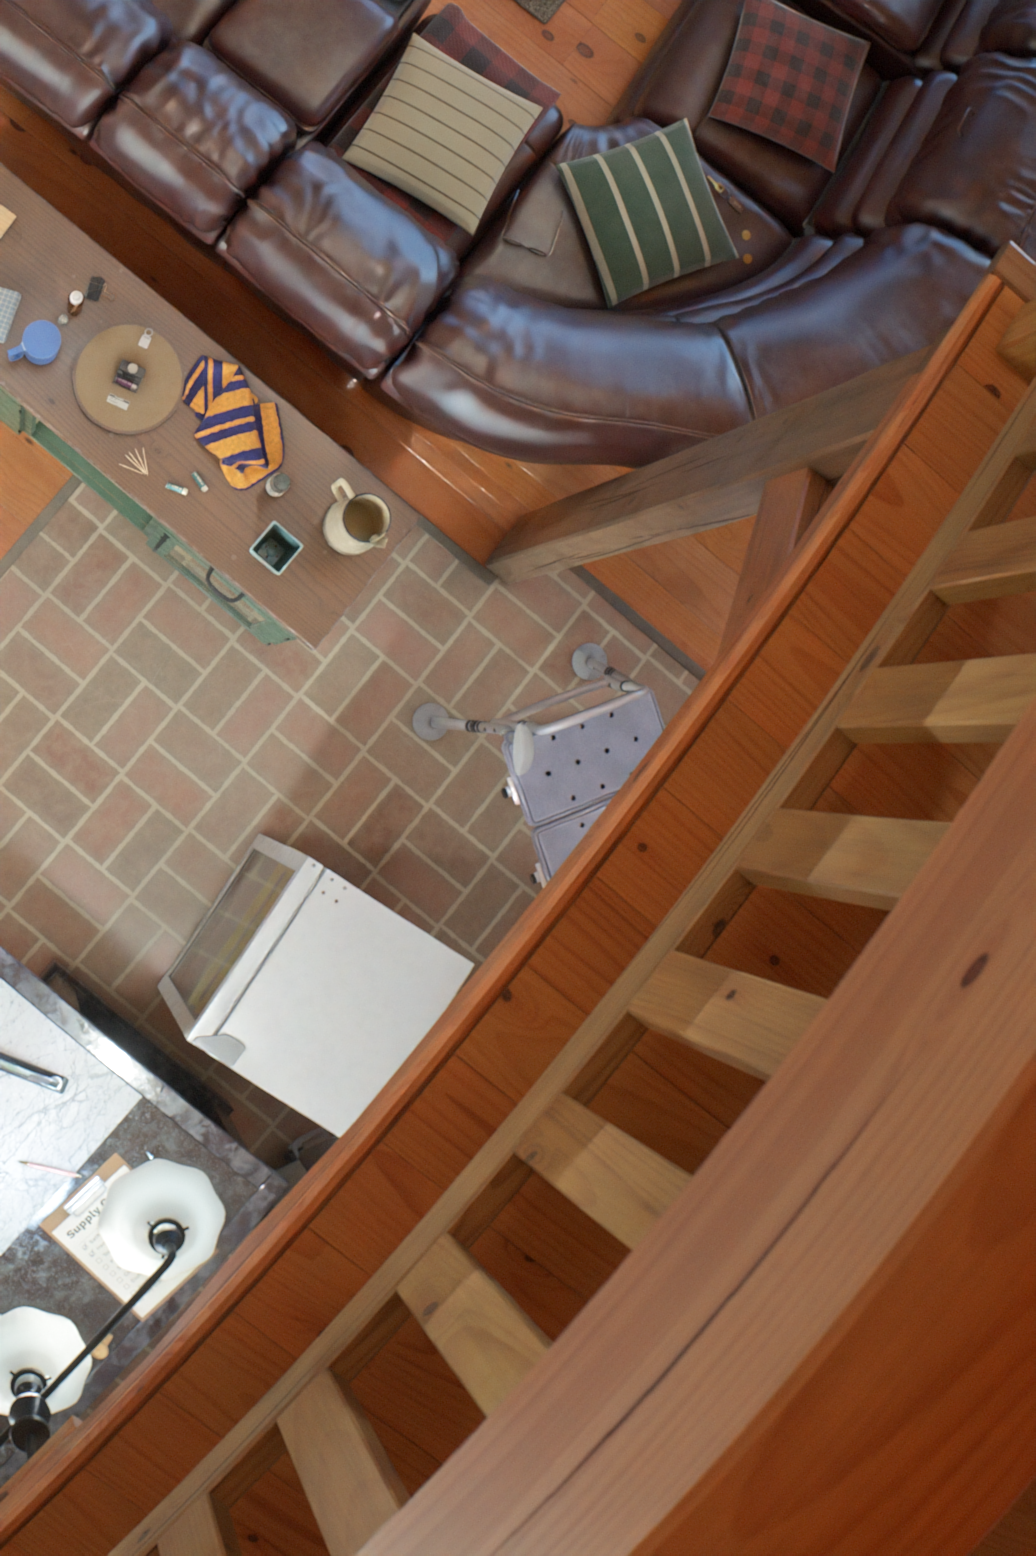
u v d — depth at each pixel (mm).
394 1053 3979
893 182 4562
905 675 2000
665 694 4978
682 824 2288
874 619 2340
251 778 4941
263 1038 3990
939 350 2426
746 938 2255
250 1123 4745
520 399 4110
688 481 3573
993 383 2405
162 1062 4663
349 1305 2022
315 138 4817
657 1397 632
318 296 4183
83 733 4968
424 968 4019
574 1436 660
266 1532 2094
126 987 4826
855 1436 555
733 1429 567
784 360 4151
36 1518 2101
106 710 4981
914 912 761
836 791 2293
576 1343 725
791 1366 570
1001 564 1962
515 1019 2238
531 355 4139
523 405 4110
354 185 4268
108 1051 3916
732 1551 546
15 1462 3713
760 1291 632
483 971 2451
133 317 4428
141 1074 3905
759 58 4753
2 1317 3092
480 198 4688
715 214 4684
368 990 4010
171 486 4331
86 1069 3907
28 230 4473
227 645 5016
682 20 5072
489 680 4991
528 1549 611
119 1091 3896
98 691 4992
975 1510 544
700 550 5061
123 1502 2106
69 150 5304
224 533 4322
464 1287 1805
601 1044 2015
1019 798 746
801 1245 633
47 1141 3873
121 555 5068
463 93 4716
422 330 4234
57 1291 3801
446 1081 2223
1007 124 4277
